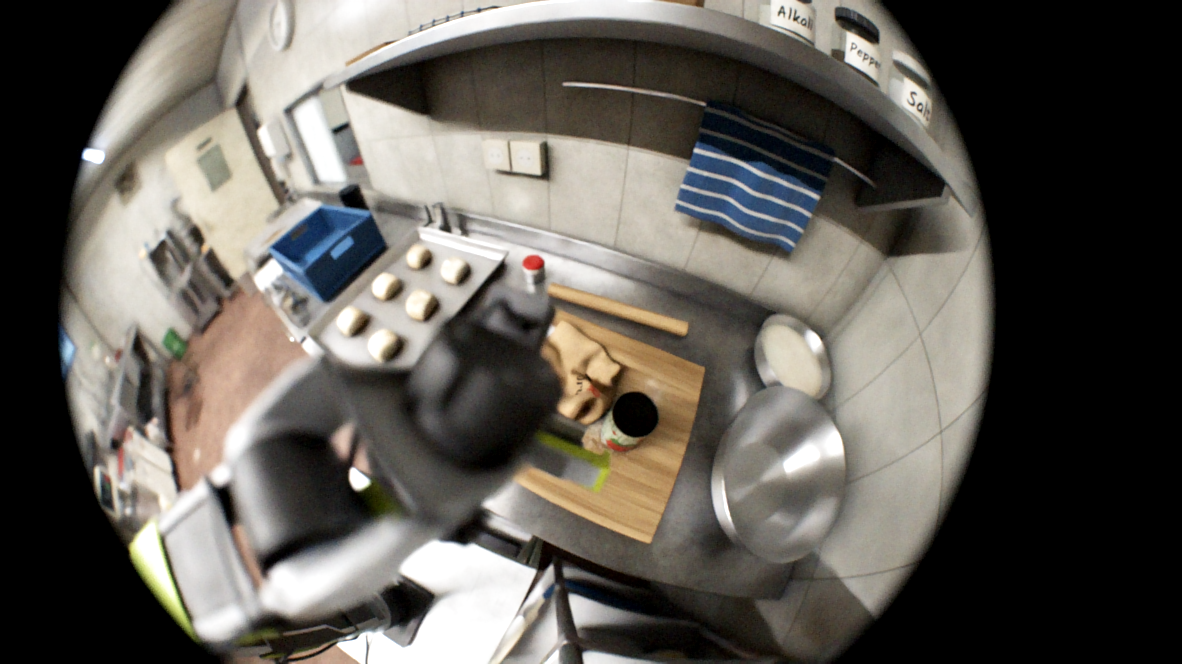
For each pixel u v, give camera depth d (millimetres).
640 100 430
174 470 817
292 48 607
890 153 128
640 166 536
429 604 271
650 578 297
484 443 89
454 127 688
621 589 675
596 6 178
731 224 453
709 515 350
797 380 429
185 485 782
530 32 301
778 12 96
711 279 628
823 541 191
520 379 97
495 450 95
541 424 98
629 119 471
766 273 519
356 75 375
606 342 595
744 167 367
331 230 1100
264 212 2123
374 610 207
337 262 793
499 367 97
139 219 864
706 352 576
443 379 82
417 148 811
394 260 887
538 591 707
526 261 733
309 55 626
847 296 389
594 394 450
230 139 1388
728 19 122
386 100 544
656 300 692
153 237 1163
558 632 236
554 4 192
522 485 421
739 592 225
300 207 1407
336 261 788
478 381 85
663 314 661
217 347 1794
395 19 454
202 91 1008
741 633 185
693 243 593
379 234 917
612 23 204
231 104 1274
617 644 286
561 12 198
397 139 818
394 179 989
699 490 386
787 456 367
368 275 816
